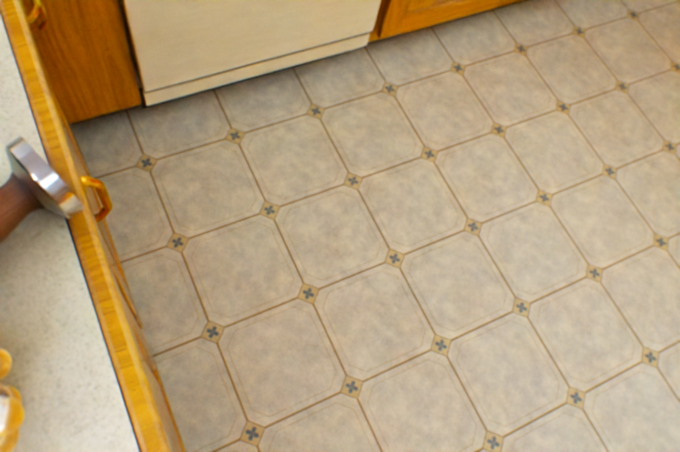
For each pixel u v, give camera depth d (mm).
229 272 1365
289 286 1370
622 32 1904
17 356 360
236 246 1396
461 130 1639
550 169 1622
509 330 1397
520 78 1755
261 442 1213
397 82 1684
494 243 1495
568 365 1379
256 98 1591
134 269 1337
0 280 379
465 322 1391
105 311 379
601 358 1398
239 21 1290
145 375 371
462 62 1752
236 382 1259
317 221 1454
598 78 1799
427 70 1719
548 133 1677
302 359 1300
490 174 1587
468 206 1533
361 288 1392
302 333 1325
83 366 363
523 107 1707
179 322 1298
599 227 1561
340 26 1456
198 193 1443
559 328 1417
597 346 1410
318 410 1257
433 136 1617
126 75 1312
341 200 1489
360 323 1354
